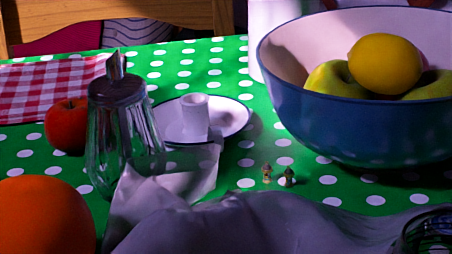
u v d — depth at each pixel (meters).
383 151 0.680
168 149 0.827
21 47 2.199
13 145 0.857
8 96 0.965
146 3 1.389
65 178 0.786
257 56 0.748
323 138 0.698
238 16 3.123
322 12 0.852
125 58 1.067
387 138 0.669
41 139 0.866
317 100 0.670
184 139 0.839
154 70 1.023
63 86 0.984
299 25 0.839
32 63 1.062
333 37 0.861
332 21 0.857
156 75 1.008
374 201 0.713
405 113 0.649
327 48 0.861
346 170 0.766
